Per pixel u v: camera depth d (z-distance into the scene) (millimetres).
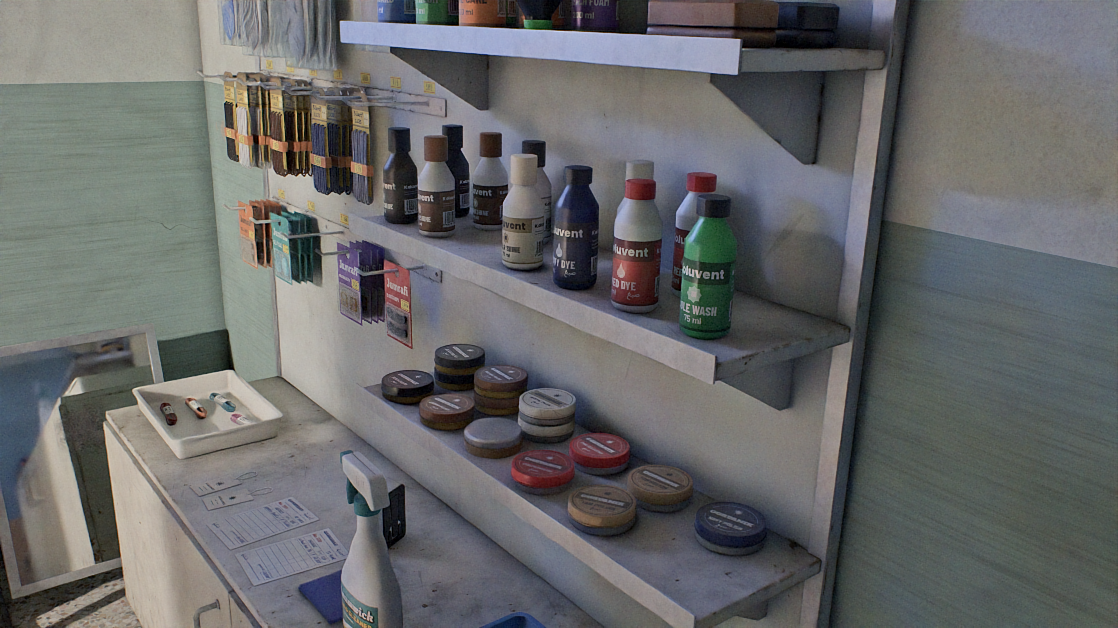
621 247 896
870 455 927
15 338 2201
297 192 1905
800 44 795
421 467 1667
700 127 1004
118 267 2299
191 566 1552
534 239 1045
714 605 885
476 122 1344
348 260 1607
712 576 931
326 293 1874
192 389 2027
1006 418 809
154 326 2389
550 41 881
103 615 2148
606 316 883
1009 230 780
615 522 993
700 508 1011
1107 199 716
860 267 870
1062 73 726
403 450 1714
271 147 1762
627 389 1175
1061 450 776
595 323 898
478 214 1241
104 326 2315
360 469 1156
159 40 2225
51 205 2175
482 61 1289
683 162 1032
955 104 798
